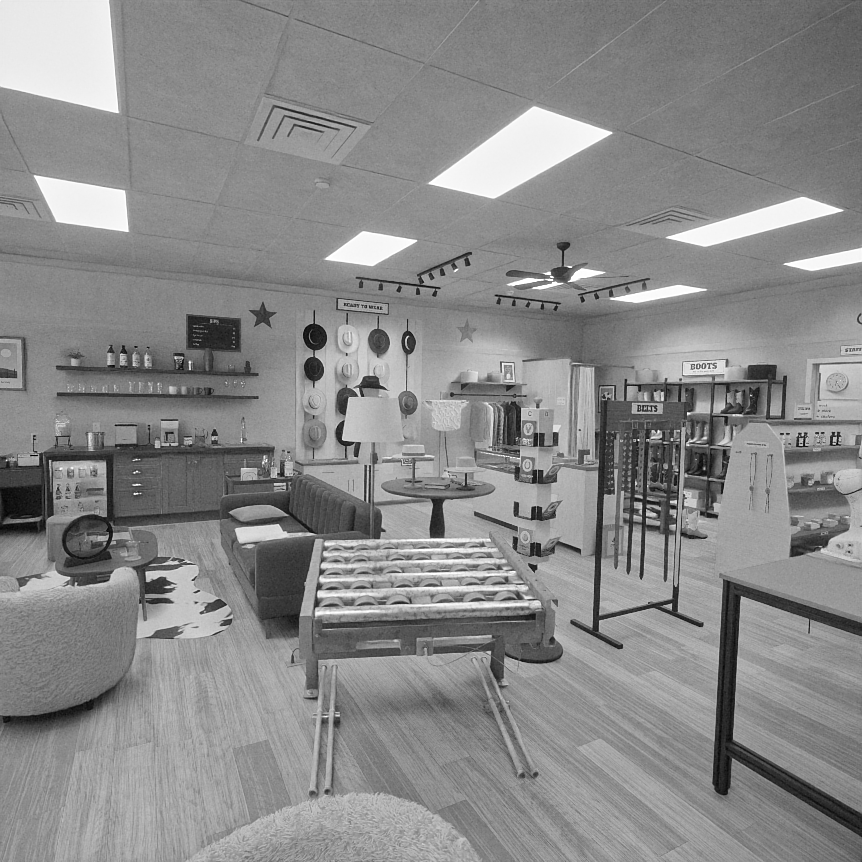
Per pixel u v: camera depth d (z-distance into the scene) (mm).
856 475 2300
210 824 1965
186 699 2765
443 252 5609
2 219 4799
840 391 7752
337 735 2495
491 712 2701
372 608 2075
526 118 2907
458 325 8700
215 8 2126
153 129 3110
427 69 2494
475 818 2016
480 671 2954
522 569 2454
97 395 6291
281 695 2819
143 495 6237
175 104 2837
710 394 7714
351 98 2748
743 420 7295
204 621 3704
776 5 2053
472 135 3110
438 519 4930
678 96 2675
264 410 7375
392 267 6296
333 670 2927
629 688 2952
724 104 2739
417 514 7271
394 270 6442
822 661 3306
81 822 1963
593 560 5318
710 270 6154
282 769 2261
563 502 5691
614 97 2694
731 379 7115
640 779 2241
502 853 1863
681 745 2469
